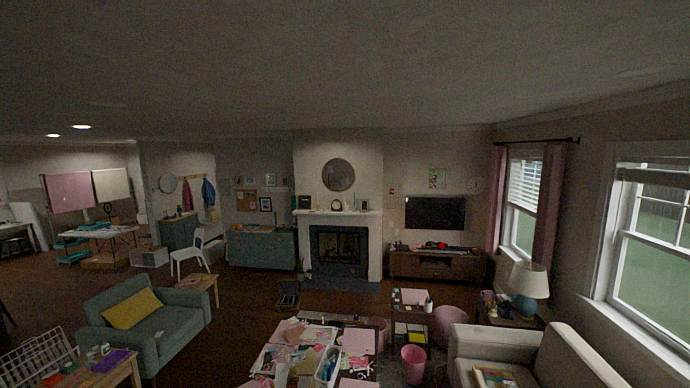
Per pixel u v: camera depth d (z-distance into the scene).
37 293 4.034
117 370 1.953
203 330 3.117
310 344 2.279
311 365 2.051
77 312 3.526
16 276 4.619
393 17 0.643
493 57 0.949
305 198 4.189
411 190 4.242
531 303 2.306
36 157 6.005
